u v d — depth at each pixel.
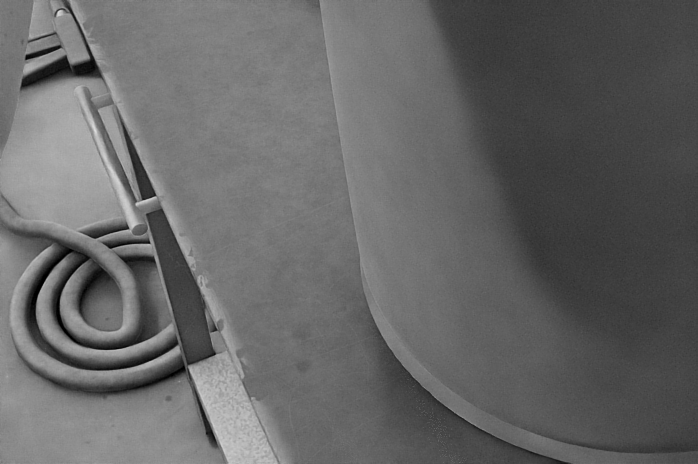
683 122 0.255
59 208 1.778
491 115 0.283
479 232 0.326
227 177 0.547
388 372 0.452
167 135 0.573
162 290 1.636
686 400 0.363
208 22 0.651
